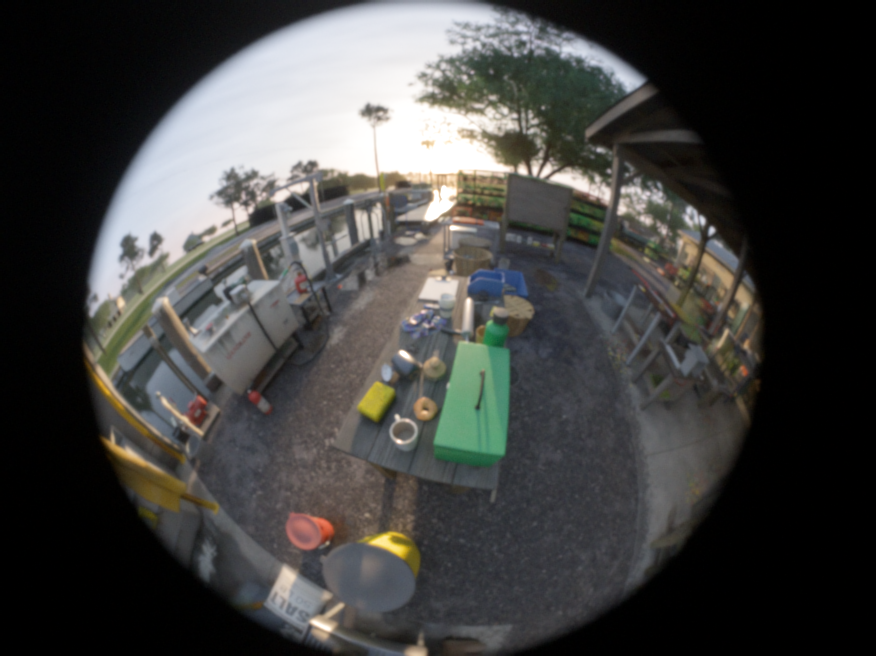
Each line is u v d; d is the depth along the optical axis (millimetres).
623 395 1481
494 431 511
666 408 1170
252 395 1349
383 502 1064
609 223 1977
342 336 2327
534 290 3027
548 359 1963
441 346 1002
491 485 521
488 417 546
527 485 1085
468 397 601
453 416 556
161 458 568
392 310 2675
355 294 3026
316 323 2531
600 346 2044
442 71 4485
